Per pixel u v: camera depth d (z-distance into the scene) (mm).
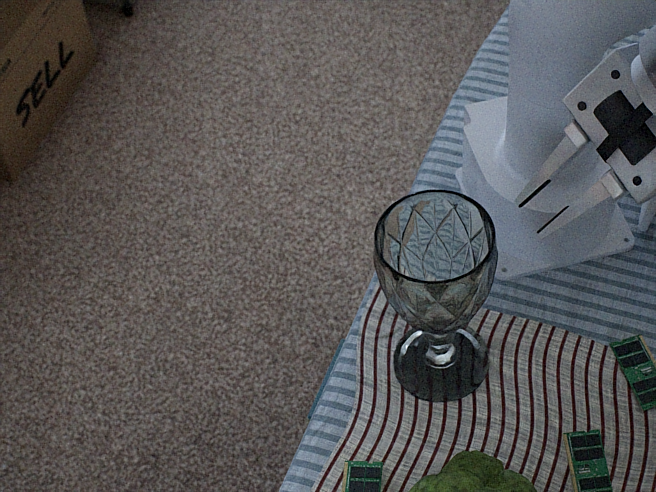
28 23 2242
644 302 1019
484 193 1033
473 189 1067
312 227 2221
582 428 949
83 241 2240
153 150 2367
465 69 2442
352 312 2101
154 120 2417
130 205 2285
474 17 2536
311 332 2082
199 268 2183
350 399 983
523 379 981
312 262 2173
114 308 2142
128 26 2597
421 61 2464
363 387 988
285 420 1980
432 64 2457
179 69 2501
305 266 2169
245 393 2017
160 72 2500
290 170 2309
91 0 2650
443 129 1158
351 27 2541
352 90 2427
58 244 2240
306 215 2239
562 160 813
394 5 2575
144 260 2203
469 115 1062
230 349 2072
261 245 2204
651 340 995
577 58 880
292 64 2485
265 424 1978
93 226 2261
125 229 2250
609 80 761
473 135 1047
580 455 931
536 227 1008
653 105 727
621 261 1047
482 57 1214
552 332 1006
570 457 931
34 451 1975
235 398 2012
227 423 1984
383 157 2312
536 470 930
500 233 1042
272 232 2221
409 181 2272
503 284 1041
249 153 2343
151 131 2399
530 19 869
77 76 2476
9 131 2278
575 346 996
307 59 2491
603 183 792
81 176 2340
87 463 1955
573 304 1023
